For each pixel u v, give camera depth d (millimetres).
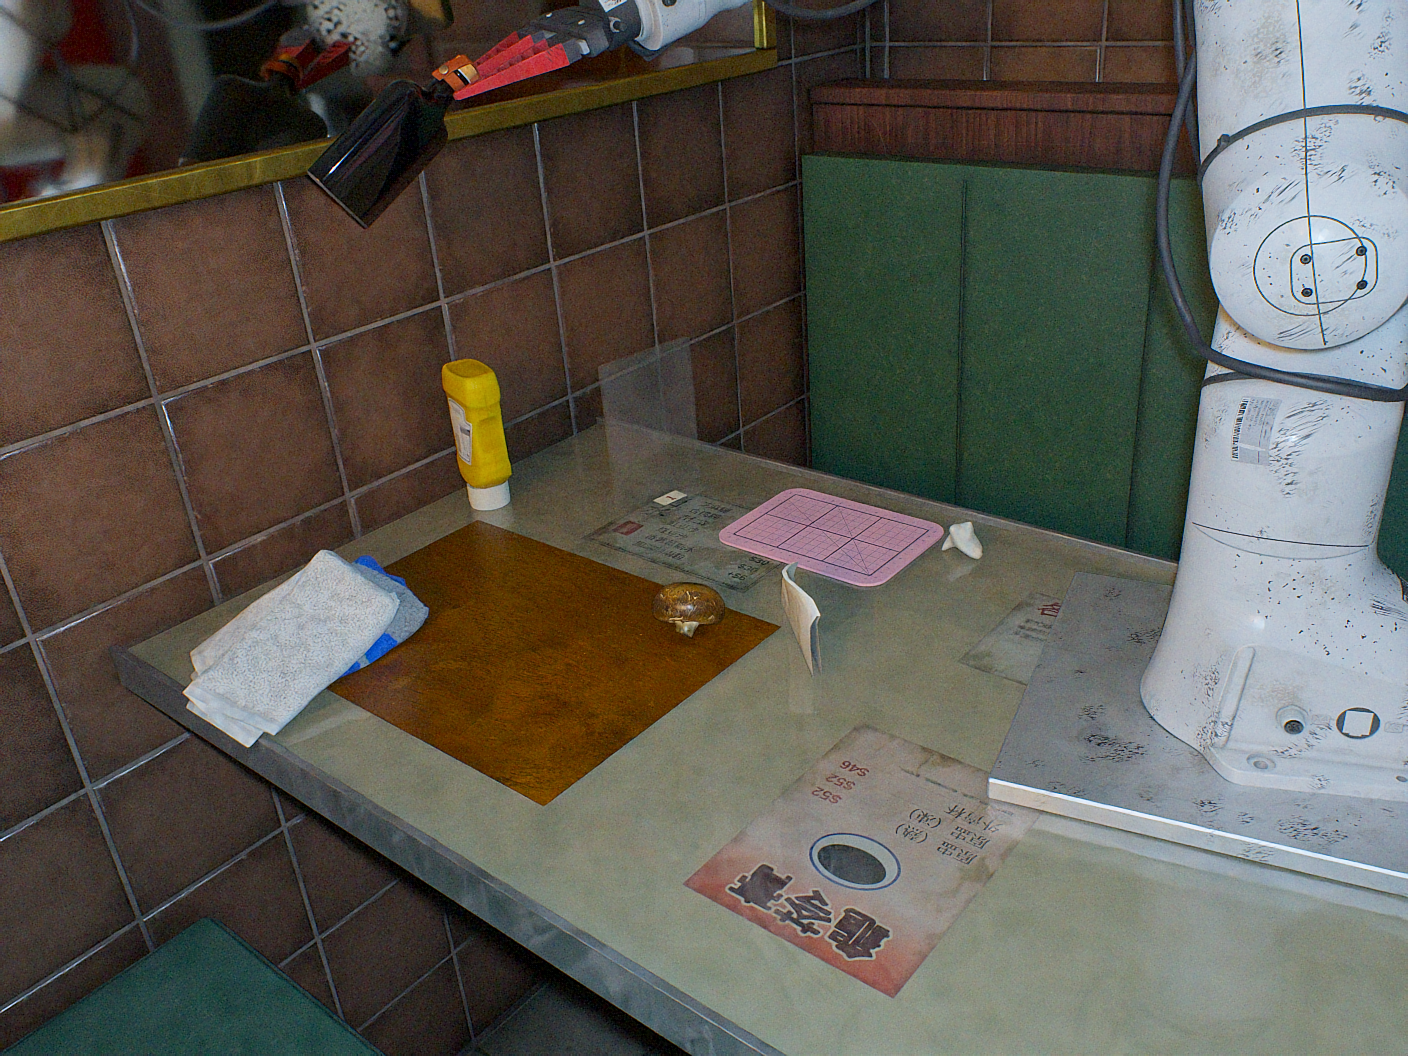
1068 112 1391
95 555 997
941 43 1610
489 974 1523
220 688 898
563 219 1313
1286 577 712
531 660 956
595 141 1322
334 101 1054
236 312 1043
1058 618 927
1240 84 605
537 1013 1579
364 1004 1363
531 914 713
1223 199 602
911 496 1172
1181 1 750
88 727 1029
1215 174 620
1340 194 556
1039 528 1094
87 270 938
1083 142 1392
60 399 946
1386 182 554
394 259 1156
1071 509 1547
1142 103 1328
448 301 1221
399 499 1230
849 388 1699
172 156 956
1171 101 1308
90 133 904
